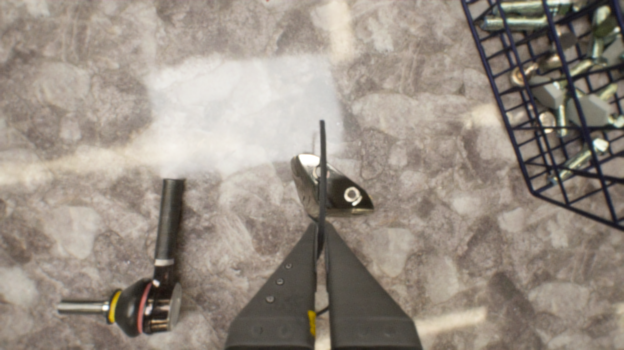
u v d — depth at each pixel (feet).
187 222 1.002
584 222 1.070
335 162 1.001
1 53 0.912
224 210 1.003
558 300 1.102
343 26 0.950
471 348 1.108
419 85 0.984
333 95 0.974
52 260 0.996
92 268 1.005
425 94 0.988
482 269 1.073
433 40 0.969
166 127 0.962
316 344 1.077
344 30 0.952
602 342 1.132
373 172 1.011
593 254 1.086
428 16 0.959
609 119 0.960
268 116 0.973
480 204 1.043
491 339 1.108
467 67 0.984
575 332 1.121
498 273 1.078
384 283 1.061
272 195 1.004
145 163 0.972
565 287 1.097
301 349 0.412
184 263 1.018
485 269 1.073
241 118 0.969
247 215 1.009
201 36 0.934
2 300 1.004
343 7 0.943
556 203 0.920
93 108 0.944
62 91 0.934
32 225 0.979
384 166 1.011
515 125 1.015
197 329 1.049
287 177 1.000
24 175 0.959
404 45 0.966
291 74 0.960
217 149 0.978
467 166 1.024
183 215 0.998
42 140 0.948
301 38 0.948
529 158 1.031
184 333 1.048
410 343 0.409
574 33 0.896
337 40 0.954
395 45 0.965
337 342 0.413
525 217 1.057
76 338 1.032
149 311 0.870
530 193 1.035
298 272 0.520
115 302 0.888
